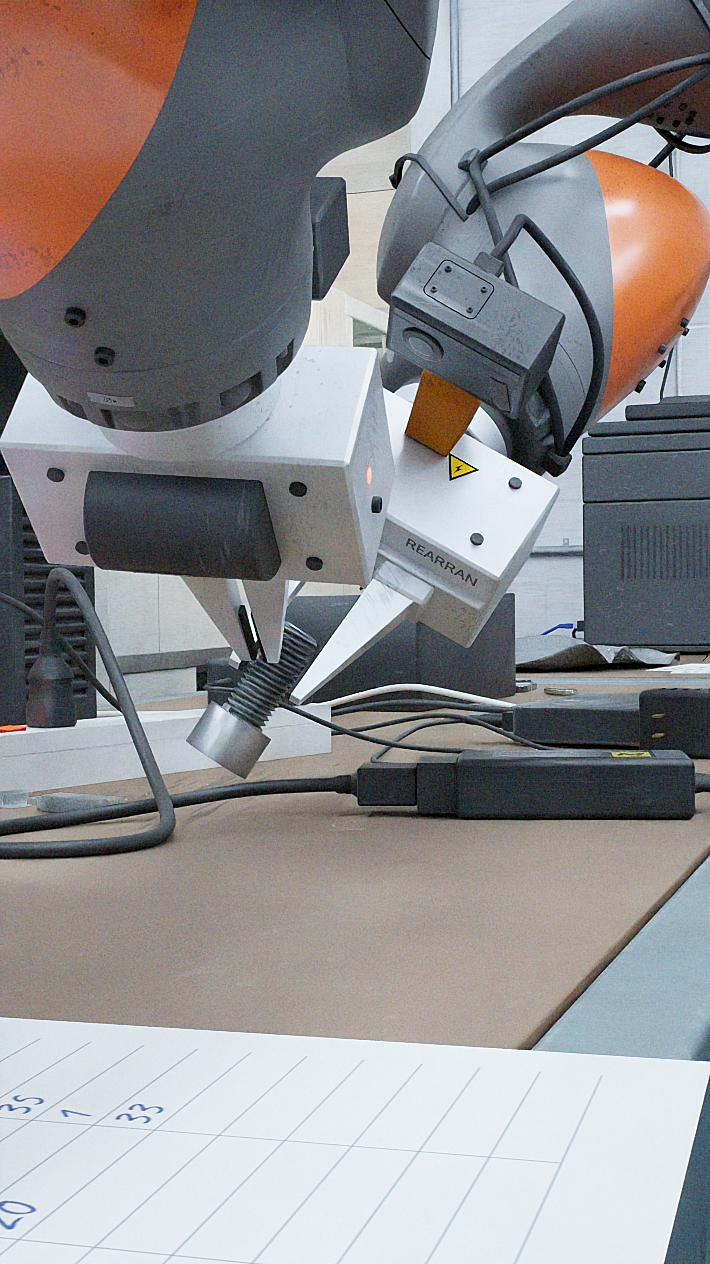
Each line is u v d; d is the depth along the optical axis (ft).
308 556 1.932
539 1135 1.123
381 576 2.393
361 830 2.591
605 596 9.422
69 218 1.438
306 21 1.386
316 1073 1.275
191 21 1.330
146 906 1.980
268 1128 1.145
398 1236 0.950
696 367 13.021
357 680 5.206
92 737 3.285
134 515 1.860
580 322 2.586
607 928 1.816
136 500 1.858
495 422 2.530
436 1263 0.911
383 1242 0.941
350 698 4.867
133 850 2.417
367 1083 1.247
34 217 1.439
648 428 9.316
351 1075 1.268
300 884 2.116
